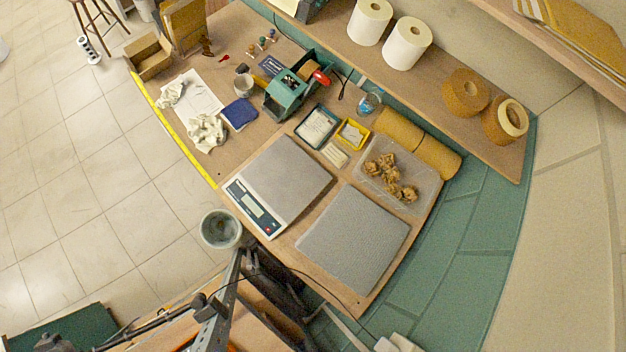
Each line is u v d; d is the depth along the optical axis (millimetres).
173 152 1444
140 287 783
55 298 614
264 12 1256
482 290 171
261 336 280
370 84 898
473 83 450
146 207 1159
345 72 987
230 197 646
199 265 919
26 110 1557
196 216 1141
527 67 387
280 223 566
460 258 286
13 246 772
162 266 897
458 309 175
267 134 824
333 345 299
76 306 614
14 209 962
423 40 498
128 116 1622
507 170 309
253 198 630
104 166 1328
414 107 478
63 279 718
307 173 669
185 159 1412
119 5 2228
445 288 245
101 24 2319
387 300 346
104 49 1960
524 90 403
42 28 2268
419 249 445
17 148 1303
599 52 148
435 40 603
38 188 1123
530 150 330
